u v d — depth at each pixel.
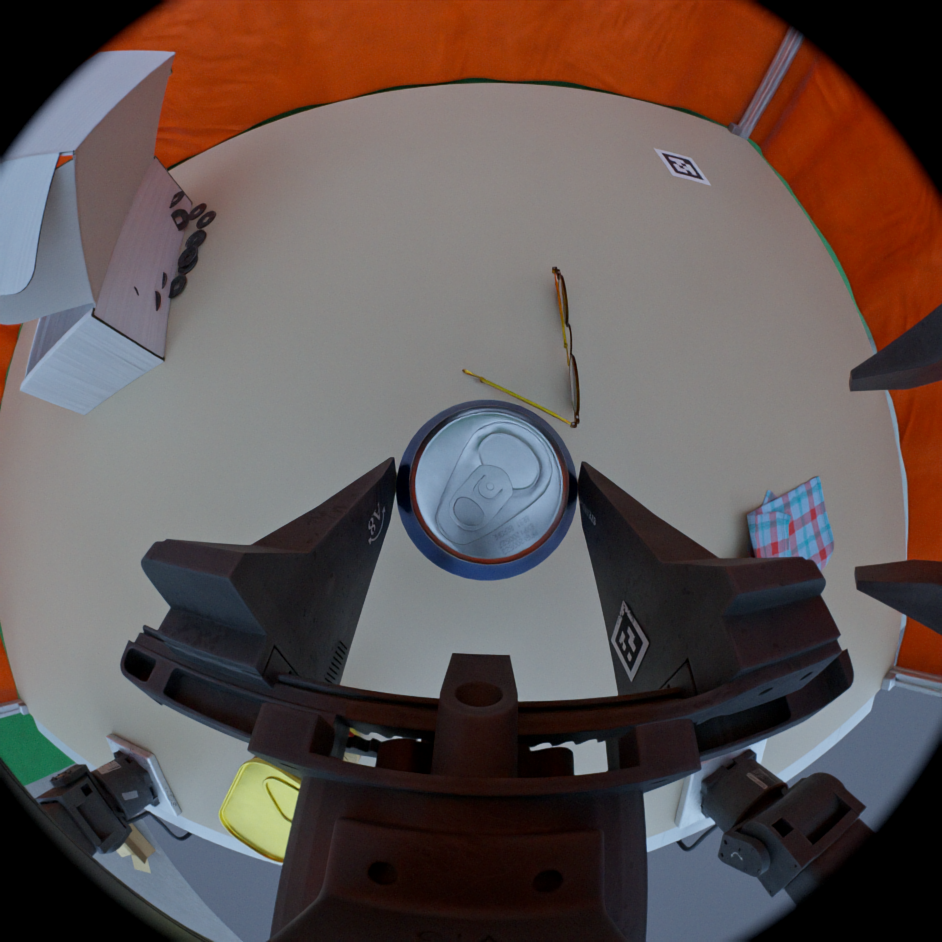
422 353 0.246
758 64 0.148
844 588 0.205
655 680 0.067
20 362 0.284
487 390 0.241
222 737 0.205
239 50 0.177
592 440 0.234
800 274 0.257
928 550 0.161
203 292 0.266
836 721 0.178
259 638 0.059
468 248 0.260
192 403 0.248
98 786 0.117
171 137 0.268
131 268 0.201
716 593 0.050
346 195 0.276
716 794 0.155
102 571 0.228
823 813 0.059
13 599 0.222
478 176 0.275
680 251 0.258
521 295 0.252
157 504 0.236
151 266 0.230
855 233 0.208
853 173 0.148
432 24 0.211
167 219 0.247
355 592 0.100
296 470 0.236
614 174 0.275
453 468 0.113
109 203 0.131
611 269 0.255
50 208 0.066
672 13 0.127
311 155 0.293
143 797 0.155
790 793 0.097
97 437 0.249
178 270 0.271
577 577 0.221
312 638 0.077
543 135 0.287
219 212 0.285
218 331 0.257
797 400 0.235
